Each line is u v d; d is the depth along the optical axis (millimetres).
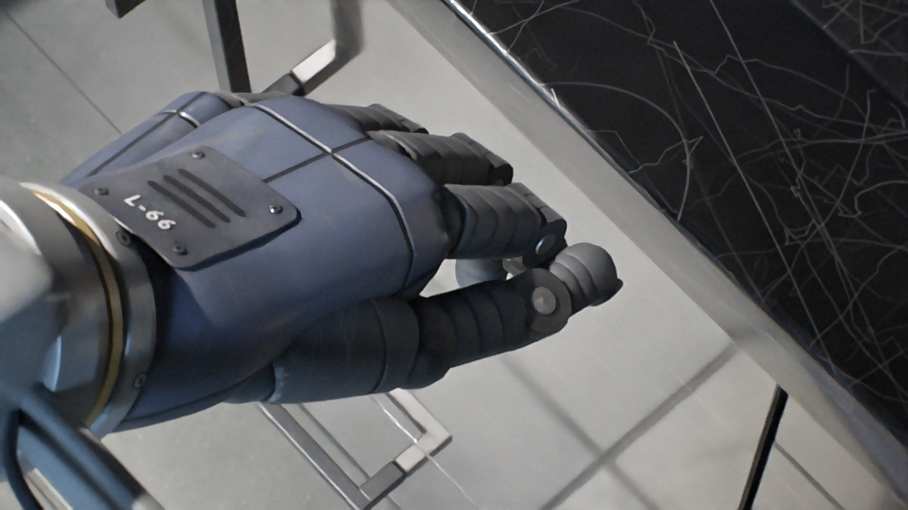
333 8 971
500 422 1184
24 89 1566
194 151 592
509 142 912
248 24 1078
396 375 599
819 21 744
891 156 735
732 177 733
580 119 741
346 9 959
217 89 1192
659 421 990
